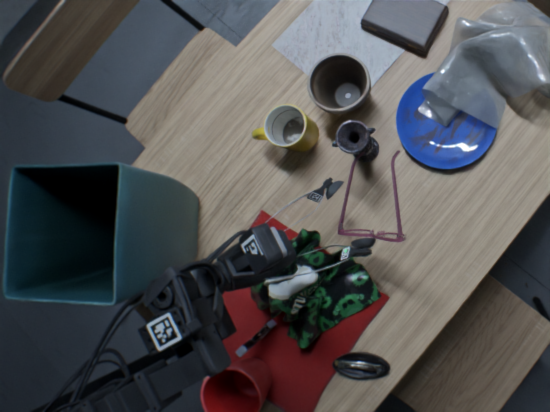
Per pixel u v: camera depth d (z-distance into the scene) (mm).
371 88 861
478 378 1023
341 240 805
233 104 853
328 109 748
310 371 756
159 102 1149
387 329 775
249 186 822
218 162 830
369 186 824
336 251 762
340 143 690
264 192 820
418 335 773
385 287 789
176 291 426
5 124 1587
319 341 767
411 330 775
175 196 691
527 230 1532
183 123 845
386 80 865
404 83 864
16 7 1472
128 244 552
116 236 529
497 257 801
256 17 1679
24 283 547
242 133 842
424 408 1008
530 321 1051
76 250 653
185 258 720
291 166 830
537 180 829
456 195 823
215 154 833
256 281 550
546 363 1444
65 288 587
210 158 832
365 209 816
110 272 700
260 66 868
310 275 736
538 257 1514
